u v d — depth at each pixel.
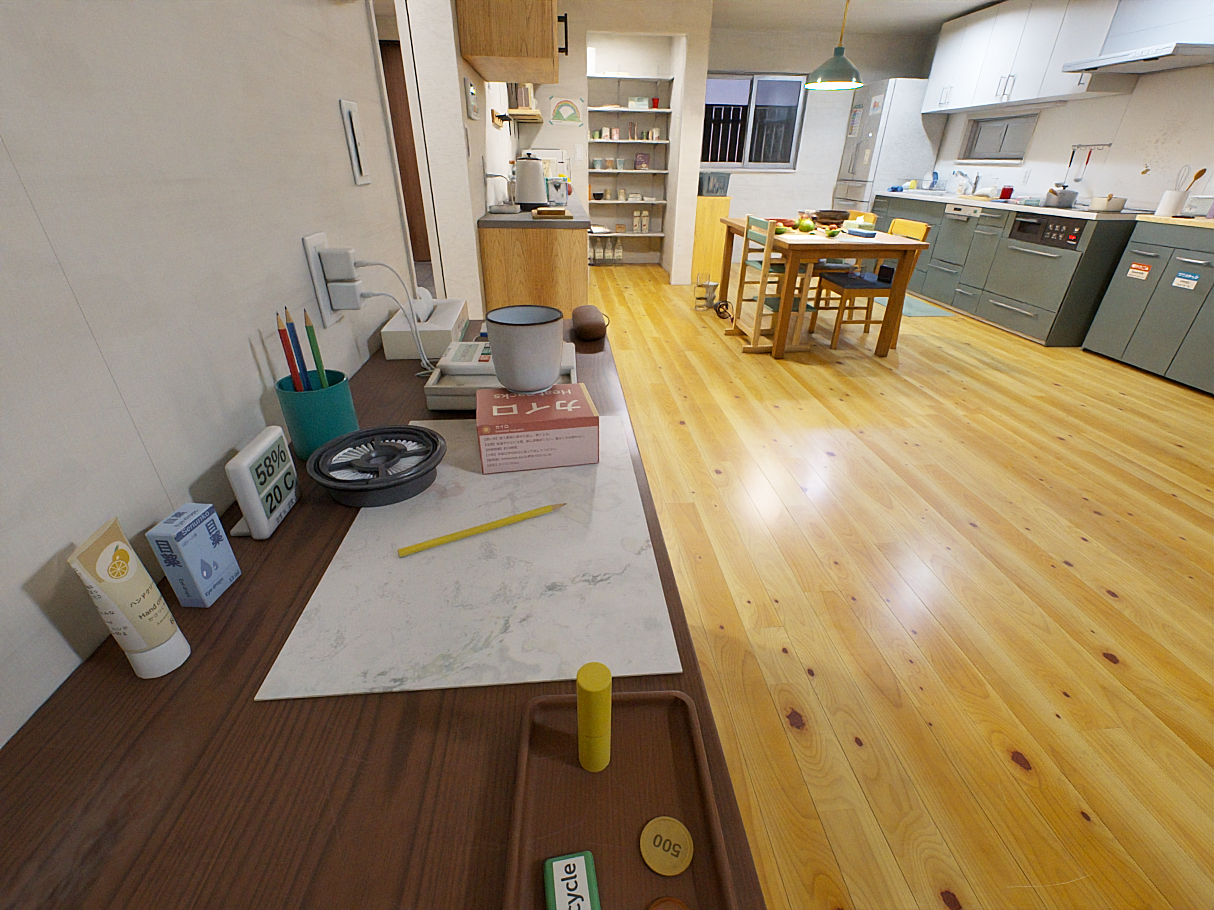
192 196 0.496
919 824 1.030
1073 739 1.187
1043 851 0.992
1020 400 2.894
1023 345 3.778
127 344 0.417
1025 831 1.022
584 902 0.242
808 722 1.215
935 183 5.501
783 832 1.015
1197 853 0.993
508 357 0.596
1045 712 1.245
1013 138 4.773
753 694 1.276
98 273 0.393
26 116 0.343
